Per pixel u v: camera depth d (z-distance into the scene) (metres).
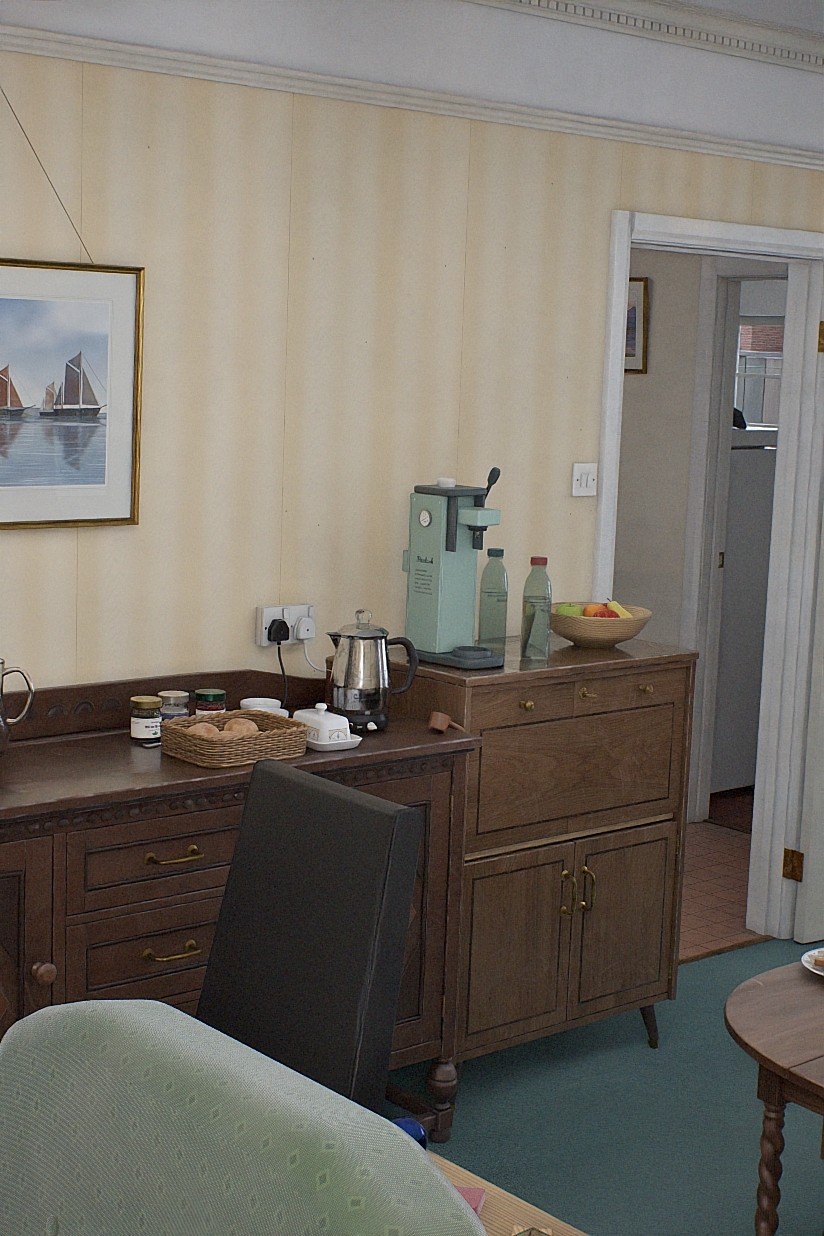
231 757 3.613
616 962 4.554
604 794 4.443
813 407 5.427
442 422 4.492
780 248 5.213
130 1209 1.813
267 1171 1.666
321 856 2.914
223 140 3.978
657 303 6.957
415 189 4.341
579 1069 4.564
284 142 4.082
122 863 3.470
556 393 4.732
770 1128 3.078
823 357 5.406
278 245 4.108
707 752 7.035
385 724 4.012
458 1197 1.667
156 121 3.864
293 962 2.928
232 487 4.113
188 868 3.565
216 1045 1.867
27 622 3.822
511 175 4.532
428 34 4.305
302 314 4.176
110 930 3.464
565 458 4.784
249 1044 2.986
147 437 3.952
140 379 3.888
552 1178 3.956
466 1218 1.634
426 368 4.436
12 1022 3.360
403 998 3.984
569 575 4.851
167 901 3.539
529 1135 4.169
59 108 3.715
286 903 2.965
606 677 4.394
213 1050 1.846
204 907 3.600
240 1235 1.683
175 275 3.944
